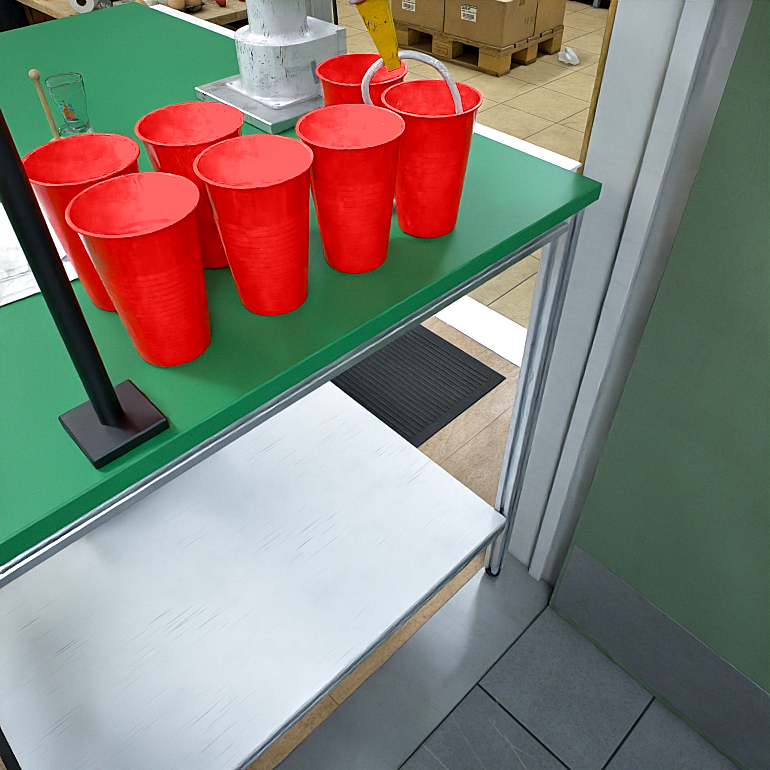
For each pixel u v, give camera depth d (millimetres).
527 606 1325
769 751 1016
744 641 944
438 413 1707
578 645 1267
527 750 1133
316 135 598
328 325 581
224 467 1299
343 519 1211
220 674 1007
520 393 1007
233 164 556
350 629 1059
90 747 930
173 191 507
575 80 3435
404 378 1803
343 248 613
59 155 553
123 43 1159
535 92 3311
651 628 1096
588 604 1205
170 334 515
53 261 386
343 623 1066
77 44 1160
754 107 599
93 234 439
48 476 462
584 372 990
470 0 3345
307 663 1019
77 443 472
